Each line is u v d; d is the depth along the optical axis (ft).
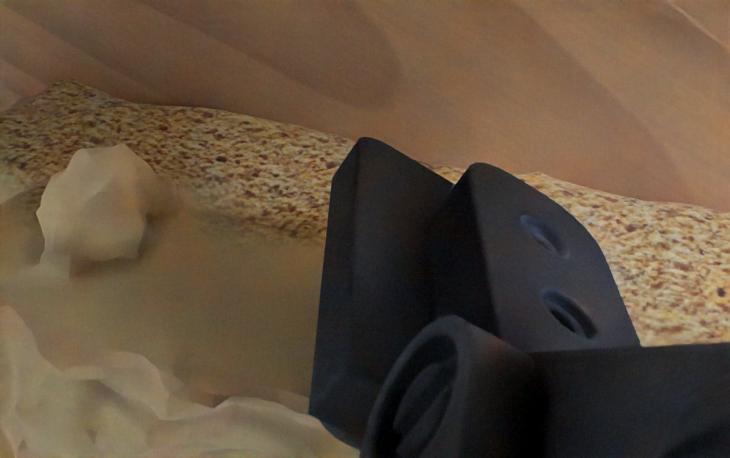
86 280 0.314
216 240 0.353
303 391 0.267
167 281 0.324
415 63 0.390
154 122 0.419
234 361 0.276
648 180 0.384
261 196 0.378
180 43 0.425
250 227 0.361
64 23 0.441
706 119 0.360
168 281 0.324
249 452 0.333
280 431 0.278
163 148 0.403
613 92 0.367
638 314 0.324
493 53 0.375
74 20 0.438
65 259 0.313
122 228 0.318
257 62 0.417
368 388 0.198
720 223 0.359
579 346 0.216
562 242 0.267
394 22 0.382
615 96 0.368
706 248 0.347
